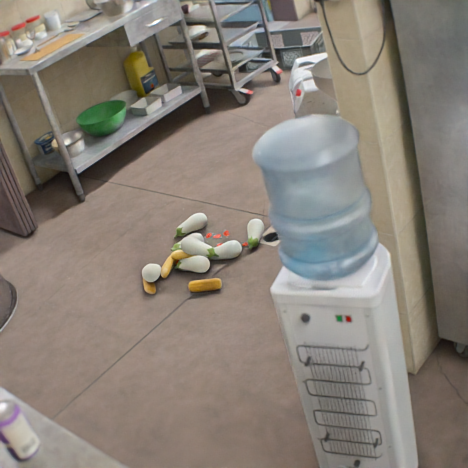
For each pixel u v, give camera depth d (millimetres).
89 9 4462
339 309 1639
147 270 3142
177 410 2545
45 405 2735
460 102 1778
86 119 4441
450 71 1745
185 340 2862
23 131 4302
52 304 3315
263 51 4818
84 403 2693
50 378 2867
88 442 2512
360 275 1634
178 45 4795
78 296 3316
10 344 3132
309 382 1822
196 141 4408
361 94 1888
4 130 4201
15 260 3757
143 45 4759
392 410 1774
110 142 4214
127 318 3080
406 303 2232
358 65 1839
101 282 3366
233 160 4065
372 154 1983
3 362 3033
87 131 4295
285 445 2288
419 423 2215
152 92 4603
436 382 2339
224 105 4782
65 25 4258
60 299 3334
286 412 2409
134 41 4111
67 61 4430
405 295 2216
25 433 1261
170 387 2655
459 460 2051
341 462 1973
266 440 2327
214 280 3069
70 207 4104
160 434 2466
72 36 3934
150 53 4914
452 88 1770
